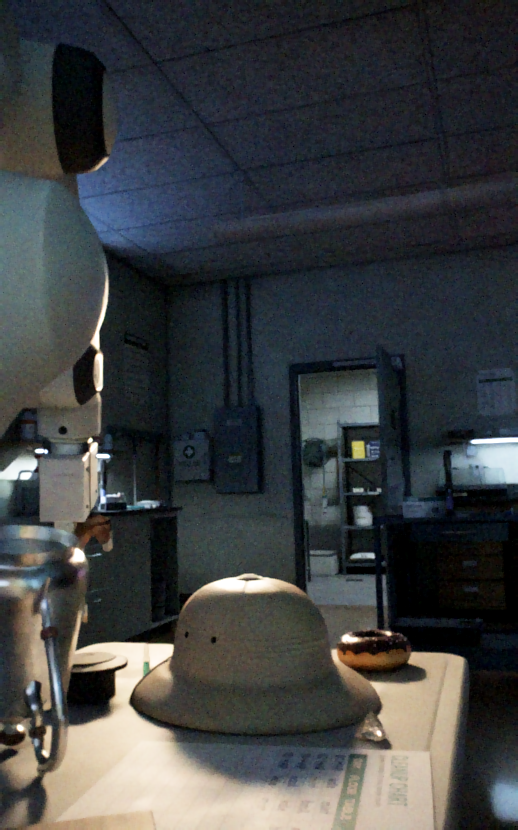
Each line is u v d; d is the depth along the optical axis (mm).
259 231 4460
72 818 553
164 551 5474
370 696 814
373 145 4264
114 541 4521
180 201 4988
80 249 347
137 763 664
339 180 4729
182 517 6766
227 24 3126
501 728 3009
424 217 5412
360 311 6420
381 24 3158
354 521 9190
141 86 3578
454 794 588
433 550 6067
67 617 682
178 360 6910
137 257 6116
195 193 4864
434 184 4836
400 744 697
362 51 3348
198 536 6703
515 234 5848
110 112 616
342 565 9155
